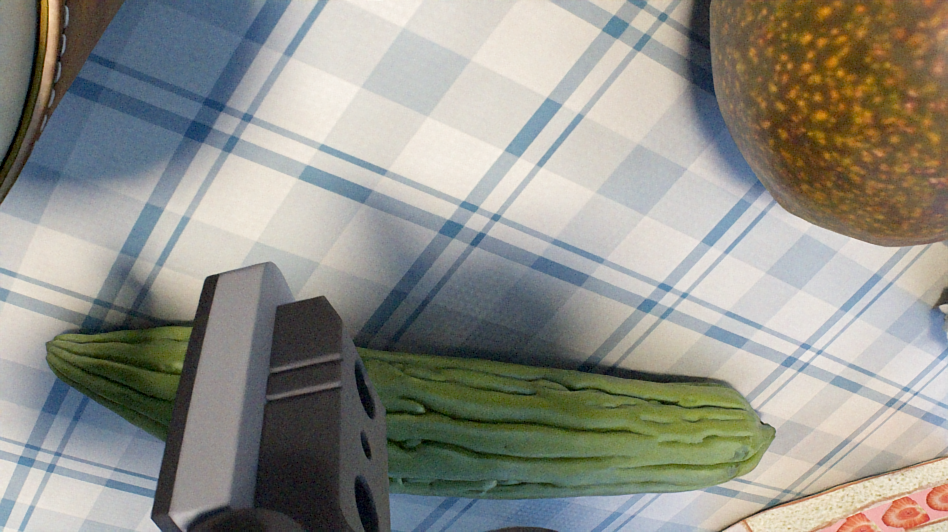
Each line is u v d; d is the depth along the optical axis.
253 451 0.073
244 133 0.178
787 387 0.271
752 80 0.140
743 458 0.239
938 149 0.121
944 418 0.309
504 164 0.196
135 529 0.253
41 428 0.219
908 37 0.115
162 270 0.195
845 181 0.135
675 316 0.239
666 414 0.226
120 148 0.174
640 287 0.229
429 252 0.208
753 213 0.220
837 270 0.241
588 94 0.189
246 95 0.173
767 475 0.303
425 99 0.182
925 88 0.116
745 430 0.239
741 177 0.212
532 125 0.191
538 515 0.288
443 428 0.198
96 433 0.224
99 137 0.171
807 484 0.315
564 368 0.243
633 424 0.219
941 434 0.317
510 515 0.284
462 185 0.197
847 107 0.125
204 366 0.079
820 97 0.128
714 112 0.198
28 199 0.176
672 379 0.256
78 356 0.189
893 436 0.308
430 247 0.207
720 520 0.317
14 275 0.187
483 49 0.177
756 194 0.217
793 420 0.284
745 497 0.310
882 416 0.297
